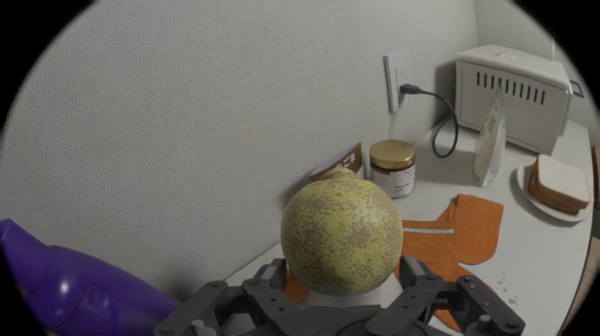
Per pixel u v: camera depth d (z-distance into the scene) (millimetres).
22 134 123
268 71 259
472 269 289
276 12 220
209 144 260
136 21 144
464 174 429
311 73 295
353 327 86
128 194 224
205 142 256
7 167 120
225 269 363
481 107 460
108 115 177
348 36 296
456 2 421
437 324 245
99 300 133
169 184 251
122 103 181
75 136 163
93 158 184
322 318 95
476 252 304
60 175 166
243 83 249
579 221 275
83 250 207
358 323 89
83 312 113
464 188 403
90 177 189
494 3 431
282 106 295
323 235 138
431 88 503
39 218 160
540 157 348
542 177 314
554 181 303
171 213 267
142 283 190
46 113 133
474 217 341
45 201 162
